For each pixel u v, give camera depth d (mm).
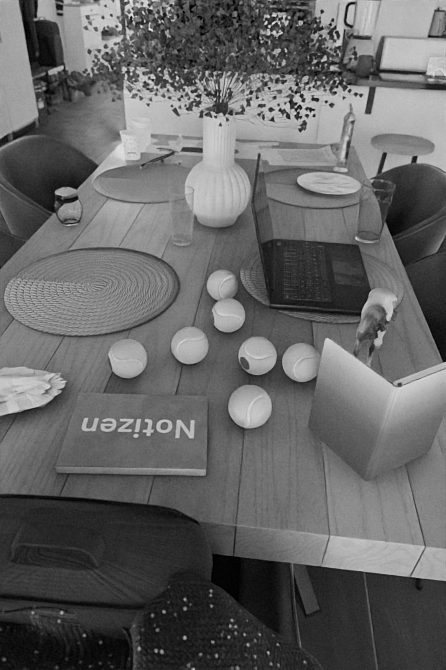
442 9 4592
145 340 952
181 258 1228
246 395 743
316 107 3012
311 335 982
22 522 506
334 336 982
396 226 1905
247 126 3118
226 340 960
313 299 1053
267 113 3061
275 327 1001
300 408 816
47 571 469
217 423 783
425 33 4231
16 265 1173
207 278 1152
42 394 784
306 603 1292
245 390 751
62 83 6059
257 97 1207
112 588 464
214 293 1040
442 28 4484
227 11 1042
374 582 1361
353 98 2962
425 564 647
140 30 1083
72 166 2046
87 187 1603
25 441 741
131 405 787
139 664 415
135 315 1013
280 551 665
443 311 1346
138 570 478
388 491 689
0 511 525
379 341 782
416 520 654
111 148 4552
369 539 630
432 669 1193
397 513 661
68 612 462
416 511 667
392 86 2613
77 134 4896
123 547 491
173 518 534
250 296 1094
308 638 1240
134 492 675
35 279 1117
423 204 1742
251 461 724
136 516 523
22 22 4650
